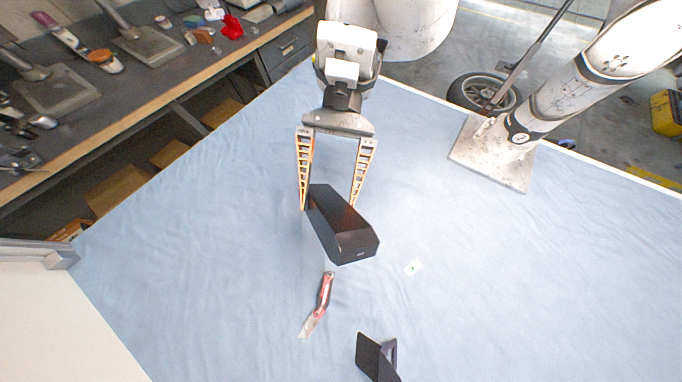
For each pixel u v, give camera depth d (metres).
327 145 0.646
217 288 0.447
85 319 0.394
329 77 0.177
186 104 1.305
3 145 0.550
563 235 0.511
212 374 0.378
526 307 0.435
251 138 0.658
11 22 0.696
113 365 0.356
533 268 0.473
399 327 0.416
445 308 0.433
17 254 0.409
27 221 0.979
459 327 0.416
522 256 0.486
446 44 2.544
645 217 0.536
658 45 0.257
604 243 0.502
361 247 0.181
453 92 1.467
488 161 0.601
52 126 0.636
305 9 1.063
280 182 0.579
